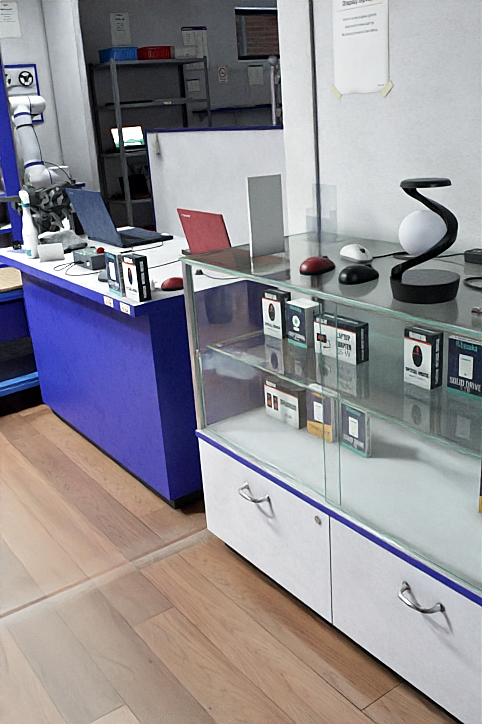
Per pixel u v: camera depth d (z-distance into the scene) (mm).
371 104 1940
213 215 2394
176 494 2505
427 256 1362
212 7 7199
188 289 2022
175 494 2502
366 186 2034
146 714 1687
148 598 2098
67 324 2893
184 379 2408
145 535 2413
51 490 2745
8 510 2624
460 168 1758
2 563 2310
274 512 1927
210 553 2291
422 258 1365
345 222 2142
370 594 1666
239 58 7665
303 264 1696
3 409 3546
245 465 1993
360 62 1931
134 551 2329
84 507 2611
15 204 3427
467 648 1440
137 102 6559
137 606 2067
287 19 2102
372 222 2051
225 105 7564
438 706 1638
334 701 1686
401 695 1687
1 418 3440
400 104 1859
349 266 1601
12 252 3129
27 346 3656
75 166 6490
